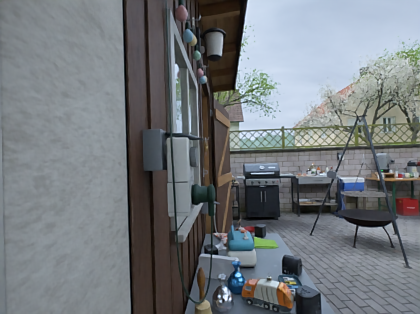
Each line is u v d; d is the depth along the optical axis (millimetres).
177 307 698
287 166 5513
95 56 278
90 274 253
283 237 3722
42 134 193
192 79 1127
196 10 1471
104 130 293
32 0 187
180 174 409
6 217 159
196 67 1439
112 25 324
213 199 424
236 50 2558
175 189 409
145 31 488
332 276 2463
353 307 1950
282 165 5523
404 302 1995
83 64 253
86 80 258
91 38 271
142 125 452
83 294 240
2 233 152
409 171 5053
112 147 313
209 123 2533
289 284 858
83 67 253
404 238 3509
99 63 286
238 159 5605
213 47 1360
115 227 314
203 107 2540
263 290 731
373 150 3130
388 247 3187
